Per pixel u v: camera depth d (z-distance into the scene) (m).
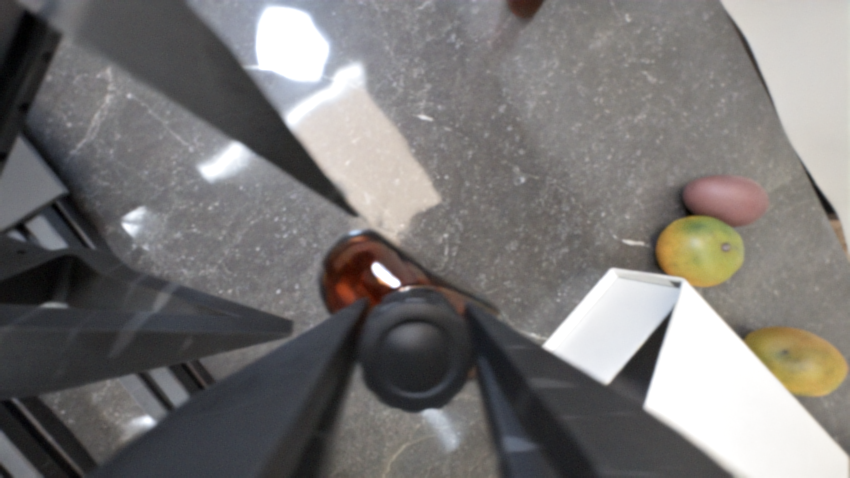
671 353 0.253
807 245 0.411
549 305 0.369
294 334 0.333
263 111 0.078
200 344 0.092
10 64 0.077
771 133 0.396
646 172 0.377
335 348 0.069
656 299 0.310
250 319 0.108
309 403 0.055
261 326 0.107
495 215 0.355
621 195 0.374
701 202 0.351
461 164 0.347
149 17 0.060
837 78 0.339
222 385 0.054
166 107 0.307
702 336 0.274
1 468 0.272
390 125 0.336
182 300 0.102
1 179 0.253
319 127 0.326
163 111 0.307
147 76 0.063
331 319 0.083
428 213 0.345
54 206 0.285
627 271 0.350
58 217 0.276
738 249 0.323
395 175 0.339
